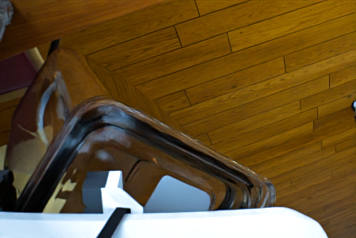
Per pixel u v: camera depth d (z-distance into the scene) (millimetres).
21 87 810
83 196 147
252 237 111
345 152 2485
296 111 1997
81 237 103
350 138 2378
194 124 1821
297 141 2204
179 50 1488
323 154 2409
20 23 415
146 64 1485
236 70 1658
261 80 1750
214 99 1743
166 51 1472
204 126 1854
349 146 2445
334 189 2850
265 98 1847
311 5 1533
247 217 120
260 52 1627
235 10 1438
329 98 2009
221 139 1967
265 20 1515
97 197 148
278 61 1699
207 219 118
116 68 1453
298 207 2875
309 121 2099
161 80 1566
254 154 2160
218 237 109
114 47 1384
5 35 419
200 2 1367
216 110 1799
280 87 1825
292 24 1573
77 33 1295
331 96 2002
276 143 2150
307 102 1973
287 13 1524
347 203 3146
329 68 1839
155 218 116
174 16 1374
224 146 2018
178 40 1454
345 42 1746
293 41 1641
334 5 1570
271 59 1676
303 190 2689
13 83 794
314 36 1659
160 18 1361
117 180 154
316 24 1613
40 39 438
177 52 1492
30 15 413
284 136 2125
